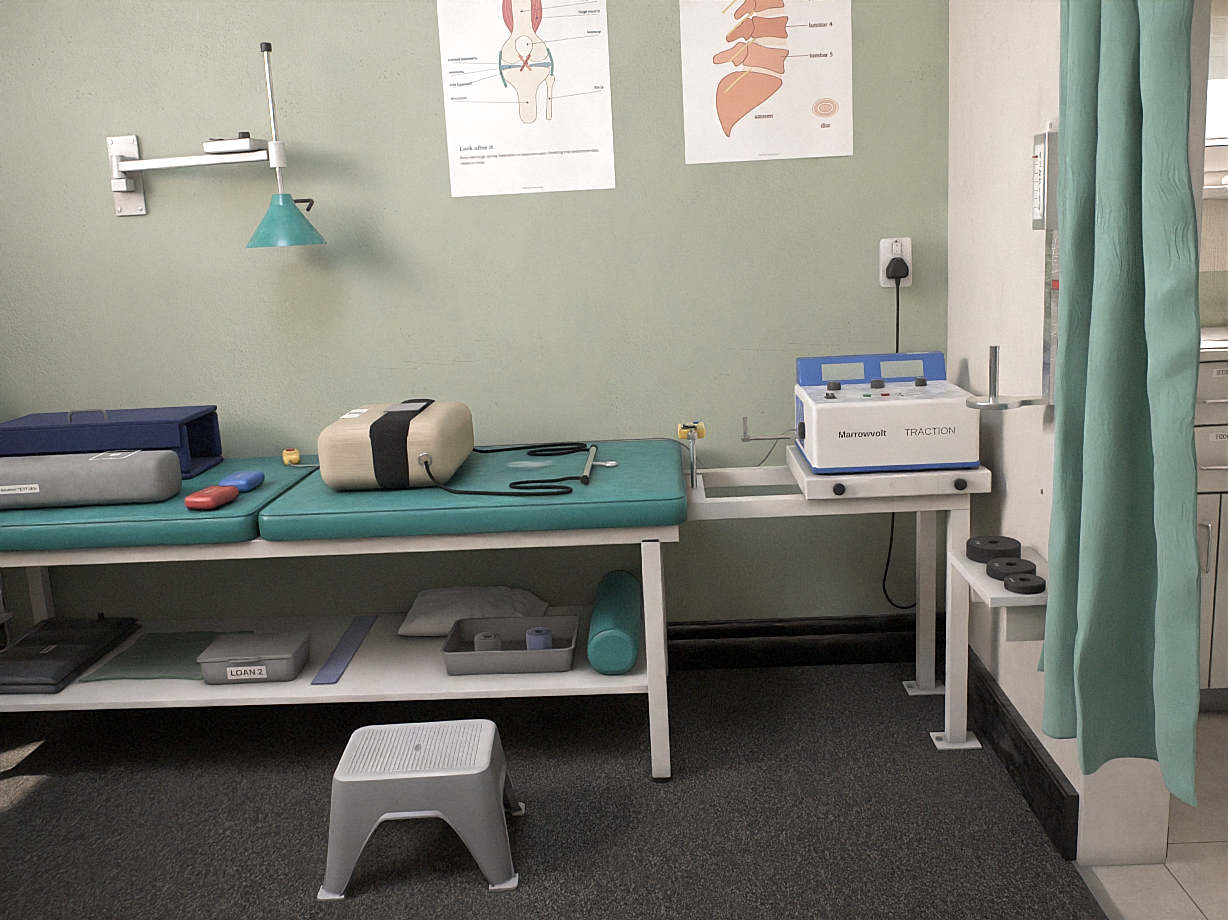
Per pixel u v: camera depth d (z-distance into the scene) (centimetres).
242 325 292.3
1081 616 167.5
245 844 227.3
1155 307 151.9
